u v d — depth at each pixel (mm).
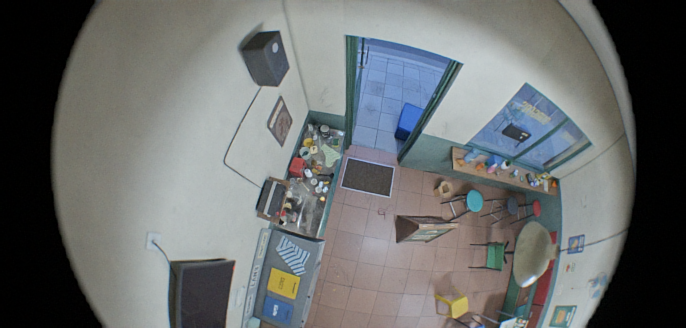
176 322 340
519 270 399
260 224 1429
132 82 255
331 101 1891
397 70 3871
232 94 820
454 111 1523
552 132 1164
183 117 542
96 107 127
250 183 1194
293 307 1347
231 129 887
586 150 874
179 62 433
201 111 638
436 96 1537
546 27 402
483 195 2707
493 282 2038
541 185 1769
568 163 1297
